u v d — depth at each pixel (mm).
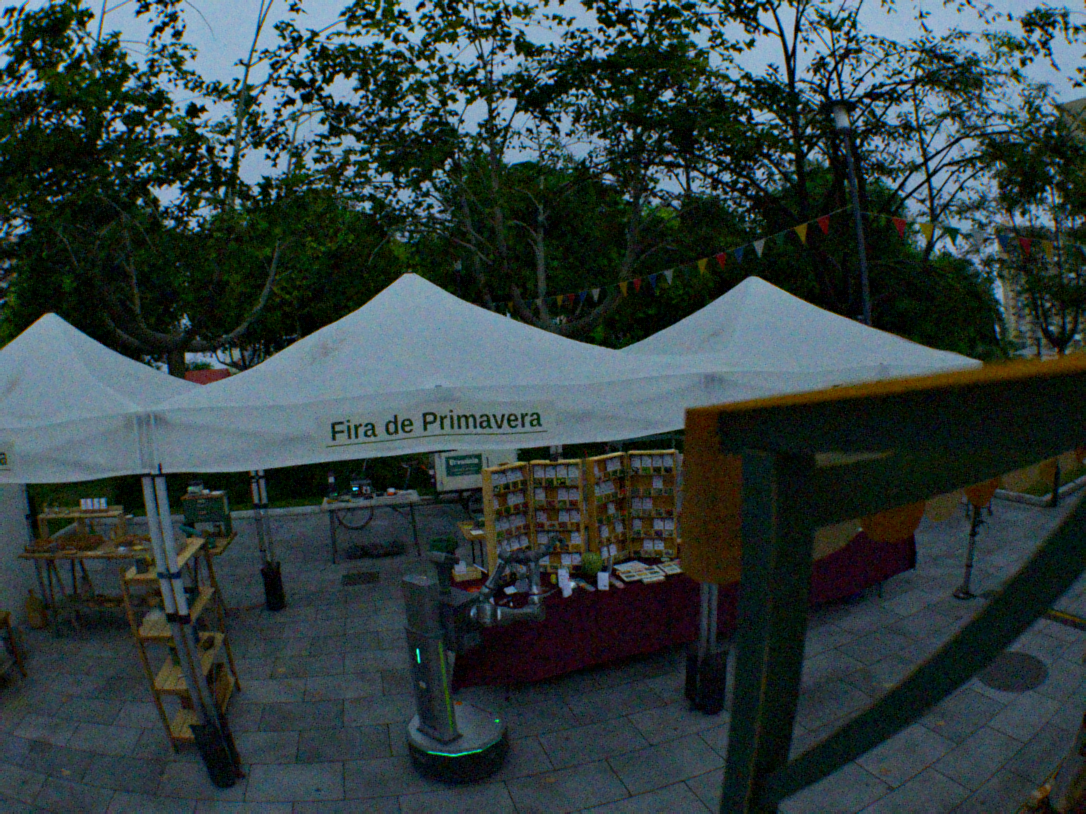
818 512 602
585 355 3574
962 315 11660
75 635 4222
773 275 30044
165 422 2562
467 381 3059
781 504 573
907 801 2158
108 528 8440
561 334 13042
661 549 4557
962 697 2930
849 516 617
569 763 3080
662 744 3193
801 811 2347
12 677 3070
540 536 4413
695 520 723
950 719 2743
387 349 3439
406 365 3273
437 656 2904
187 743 2974
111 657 3959
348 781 2857
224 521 5003
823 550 801
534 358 3490
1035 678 2777
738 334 4235
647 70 13055
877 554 4648
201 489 5057
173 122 5928
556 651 3791
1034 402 289
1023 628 293
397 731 3441
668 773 2892
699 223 15530
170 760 2738
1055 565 272
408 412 2908
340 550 7620
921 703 382
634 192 11744
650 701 3719
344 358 3310
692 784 2760
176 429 2579
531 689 4002
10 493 4356
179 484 9651
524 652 3719
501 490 4163
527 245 17283
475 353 3469
